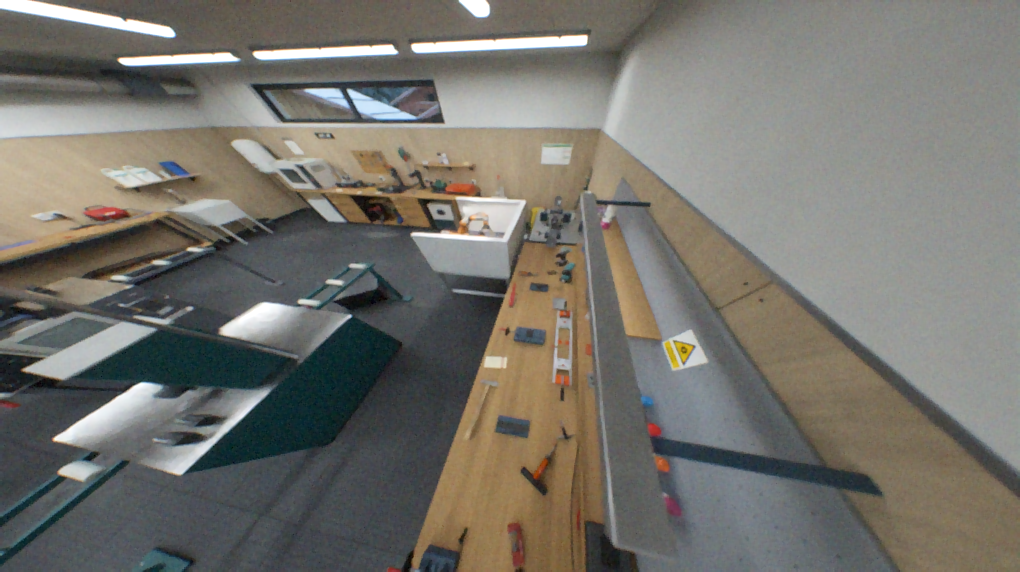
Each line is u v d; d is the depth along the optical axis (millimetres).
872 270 252
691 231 591
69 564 1130
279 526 1228
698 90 673
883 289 241
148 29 1288
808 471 232
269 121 3321
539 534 725
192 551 1160
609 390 295
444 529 735
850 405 251
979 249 191
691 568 404
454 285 2878
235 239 3930
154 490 1347
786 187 363
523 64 2332
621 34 1650
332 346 1390
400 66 2506
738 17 549
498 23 1413
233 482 1374
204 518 1254
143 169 2920
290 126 3336
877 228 253
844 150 296
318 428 1390
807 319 305
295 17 1295
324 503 1298
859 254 264
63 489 1353
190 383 888
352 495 1324
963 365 190
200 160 3455
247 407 1032
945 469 190
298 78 2768
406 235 4012
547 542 712
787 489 285
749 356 377
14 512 792
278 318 1468
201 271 3162
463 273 2121
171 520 1248
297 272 3128
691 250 577
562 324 1395
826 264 294
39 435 1579
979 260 190
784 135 381
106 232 2595
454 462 874
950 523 184
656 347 641
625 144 1408
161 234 3221
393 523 1234
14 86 2077
